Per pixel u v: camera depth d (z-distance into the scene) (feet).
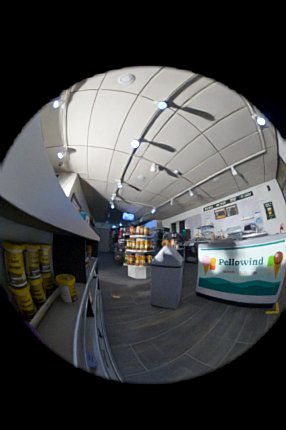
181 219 16.838
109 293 3.691
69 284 0.465
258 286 0.998
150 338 1.161
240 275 1.862
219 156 4.008
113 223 26.357
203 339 0.734
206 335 0.843
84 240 1.041
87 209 13.765
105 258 14.011
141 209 15.470
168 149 4.521
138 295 3.887
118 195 10.679
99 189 9.006
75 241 0.973
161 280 3.135
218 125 1.798
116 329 1.395
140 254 7.514
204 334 0.913
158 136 3.594
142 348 0.766
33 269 0.222
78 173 5.866
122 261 11.415
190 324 1.550
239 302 1.419
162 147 4.404
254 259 1.529
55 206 0.180
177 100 1.134
